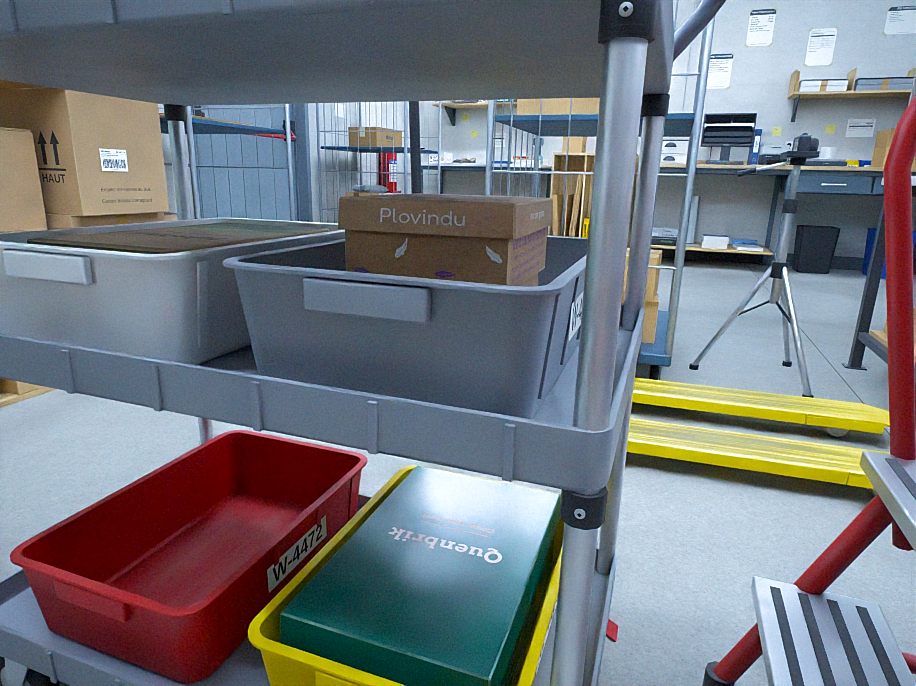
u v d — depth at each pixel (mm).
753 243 5485
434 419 436
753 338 2911
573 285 539
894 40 4931
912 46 4900
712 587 1104
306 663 575
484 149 6340
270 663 610
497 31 431
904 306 668
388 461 1559
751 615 1035
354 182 5262
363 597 642
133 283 546
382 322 465
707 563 1174
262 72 633
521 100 2137
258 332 514
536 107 2121
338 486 901
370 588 657
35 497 1346
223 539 953
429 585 664
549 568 869
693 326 3125
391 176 5597
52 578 707
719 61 5398
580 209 5904
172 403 527
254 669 712
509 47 482
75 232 739
